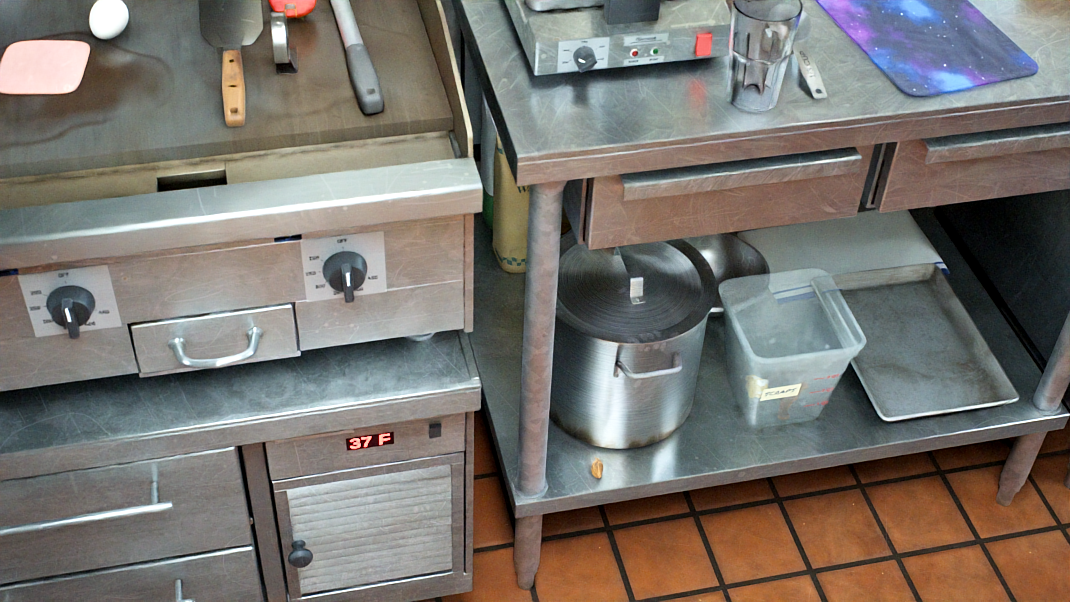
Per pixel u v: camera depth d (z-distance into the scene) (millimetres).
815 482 2398
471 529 1981
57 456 1623
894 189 1755
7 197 1497
